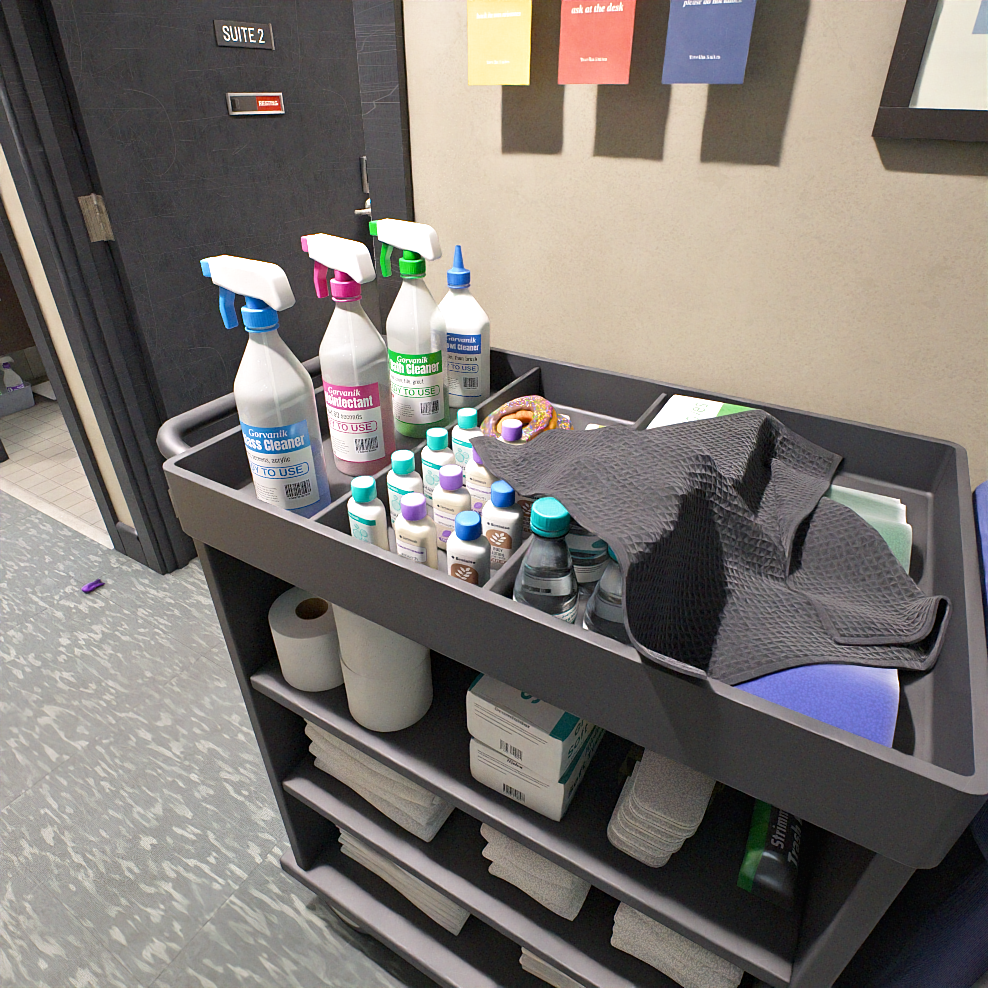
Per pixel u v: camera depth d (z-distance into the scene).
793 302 0.788
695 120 0.752
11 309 3.092
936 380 0.746
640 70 0.757
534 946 0.792
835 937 0.488
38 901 1.269
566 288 0.938
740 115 0.726
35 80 1.439
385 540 0.634
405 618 0.572
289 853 1.156
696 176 0.779
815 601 0.568
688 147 0.769
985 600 0.531
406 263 0.785
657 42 0.734
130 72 1.569
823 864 0.589
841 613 0.557
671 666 0.421
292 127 2.006
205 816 1.432
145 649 1.871
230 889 1.297
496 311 1.018
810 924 0.558
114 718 1.659
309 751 1.032
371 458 0.786
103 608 2.021
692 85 0.736
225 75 1.774
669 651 0.518
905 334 0.741
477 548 0.557
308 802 0.964
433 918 1.054
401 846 0.901
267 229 2.043
